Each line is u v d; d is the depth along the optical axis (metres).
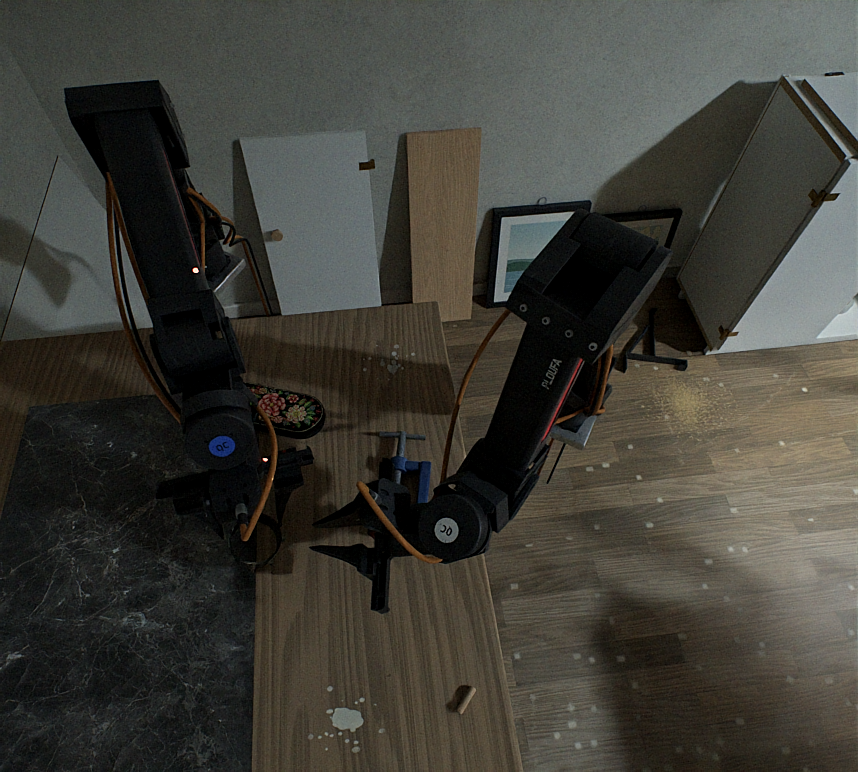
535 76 1.389
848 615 1.457
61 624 0.716
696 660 1.402
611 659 1.402
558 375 0.510
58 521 0.783
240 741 0.652
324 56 1.292
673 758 1.298
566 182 1.660
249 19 1.212
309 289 1.734
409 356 0.928
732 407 1.769
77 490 0.806
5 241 1.123
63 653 0.699
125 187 0.566
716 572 1.511
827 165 1.278
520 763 0.645
